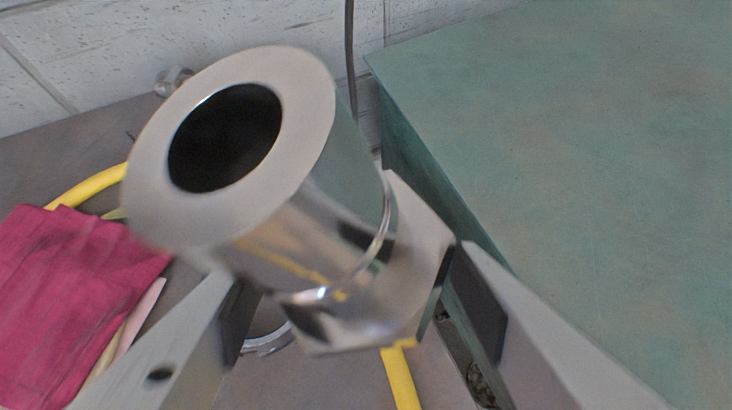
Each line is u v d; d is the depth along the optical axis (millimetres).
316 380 267
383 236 66
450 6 528
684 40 432
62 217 336
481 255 91
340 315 82
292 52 56
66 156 391
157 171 53
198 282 311
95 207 355
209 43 427
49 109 411
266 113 63
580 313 276
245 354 279
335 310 78
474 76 416
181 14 390
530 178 341
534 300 72
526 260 300
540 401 58
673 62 414
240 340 74
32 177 378
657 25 449
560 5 479
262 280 55
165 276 315
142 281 291
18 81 376
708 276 286
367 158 58
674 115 373
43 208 336
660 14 460
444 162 355
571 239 307
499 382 472
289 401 261
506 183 339
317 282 62
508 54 433
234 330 70
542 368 57
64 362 264
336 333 86
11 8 329
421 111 392
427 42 452
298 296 66
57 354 268
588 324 272
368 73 563
